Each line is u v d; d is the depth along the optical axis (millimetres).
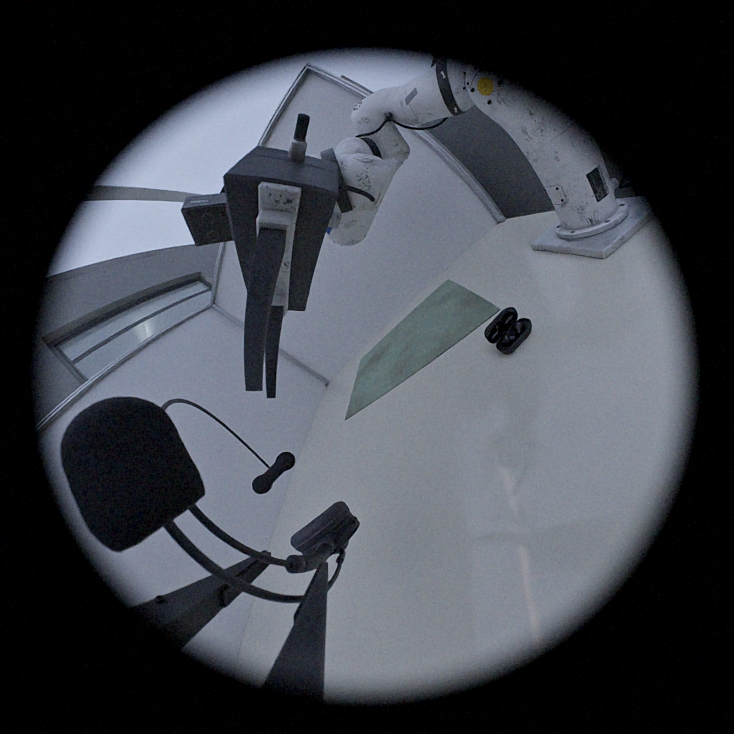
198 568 207
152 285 589
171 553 184
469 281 368
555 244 148
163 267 682
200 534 279
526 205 1175
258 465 561
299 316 792
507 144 599
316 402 943
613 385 64
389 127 147
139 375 358
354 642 69
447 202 386
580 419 82
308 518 336
